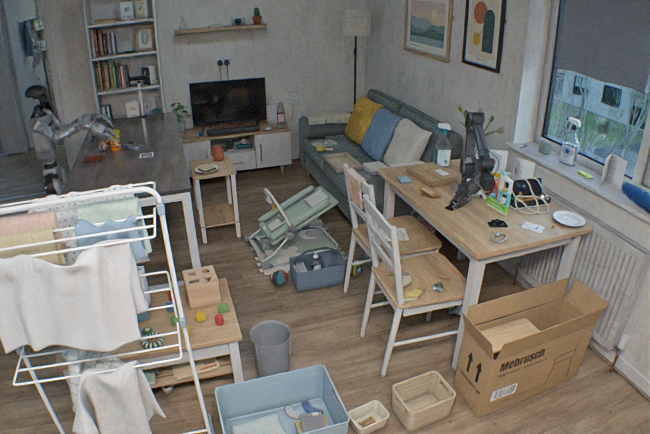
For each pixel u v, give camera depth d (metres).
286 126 4.596
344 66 4.863
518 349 1.910
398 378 2.315
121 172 2.626
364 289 3.009
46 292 1.135
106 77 3.925
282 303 2.876
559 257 2.538
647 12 1.972
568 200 2.492
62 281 1.113
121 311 1.250
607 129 2.381
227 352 2.038
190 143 4.246
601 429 1.937
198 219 3.772
